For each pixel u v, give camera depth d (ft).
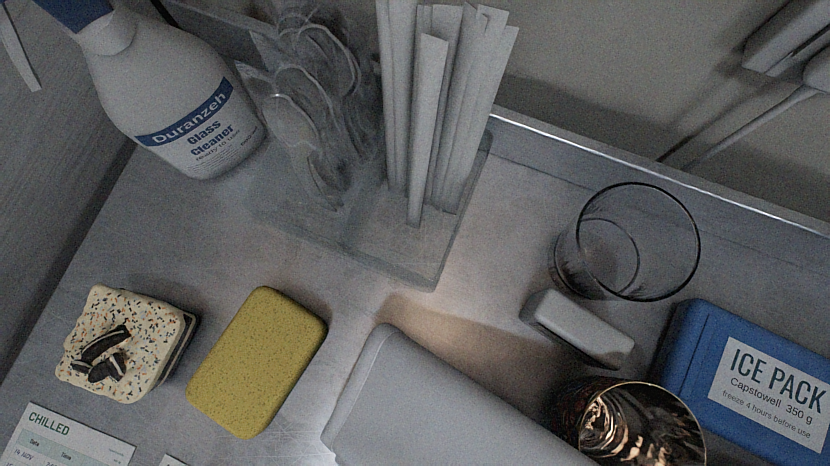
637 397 1.084
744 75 1.013
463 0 1.133
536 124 1.124
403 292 1.253
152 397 1.205
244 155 1.319
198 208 1.316
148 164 1.348
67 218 1.389
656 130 1.321
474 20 0.607
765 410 1.078
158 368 1.093
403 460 0.927
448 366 0.948
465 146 0.888
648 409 1.060
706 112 1.170
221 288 1.264
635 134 1.379
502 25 0.596
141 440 1.182
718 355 1.108
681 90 1.132
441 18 0.624
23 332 1.392
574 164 1.197
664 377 1.113
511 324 1.229
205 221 1.307
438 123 0.856
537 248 1.273
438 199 1.182
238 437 1.083
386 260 1.273
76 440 1.180
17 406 1.206
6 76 1.072
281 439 1.176
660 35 1.000
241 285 1.265
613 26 1.027
